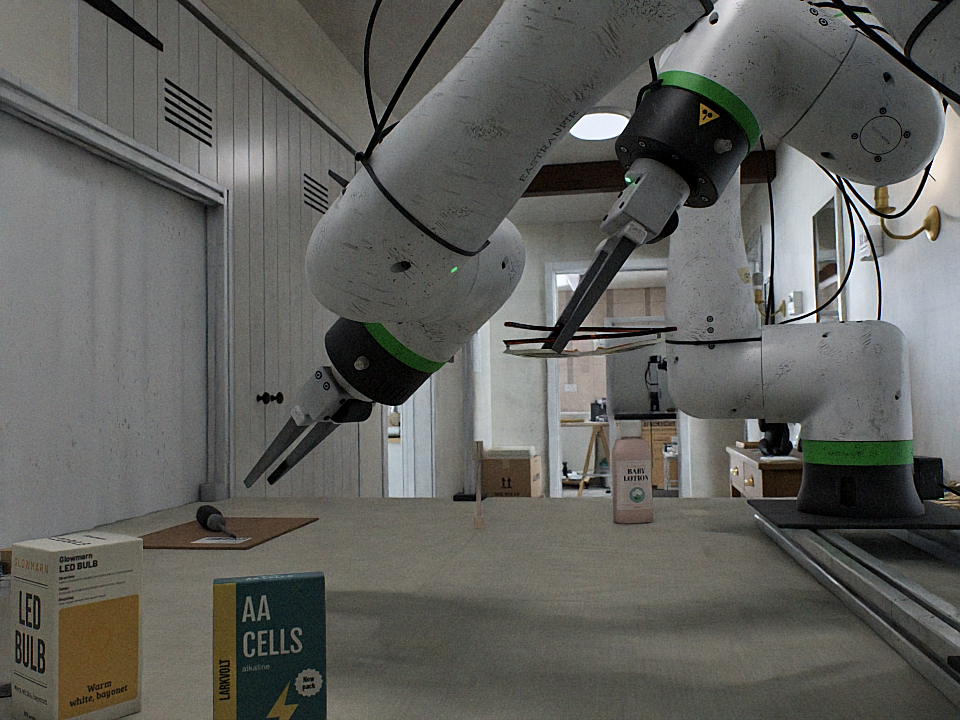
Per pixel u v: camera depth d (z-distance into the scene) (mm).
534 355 709
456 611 830
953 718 536
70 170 1422
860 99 700
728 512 1491
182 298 1778
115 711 559
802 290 3934
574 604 849
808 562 974
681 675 628
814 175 3622
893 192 2566
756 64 697
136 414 1588
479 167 575
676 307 1182
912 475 1105
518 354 712
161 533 1341
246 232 2349
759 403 1153
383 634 753
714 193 715
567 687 606
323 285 620
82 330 1434
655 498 1714
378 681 627
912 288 2419
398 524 1420
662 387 7462
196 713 569
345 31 2992
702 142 690
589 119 3842
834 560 856
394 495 4558
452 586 941
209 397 1855
